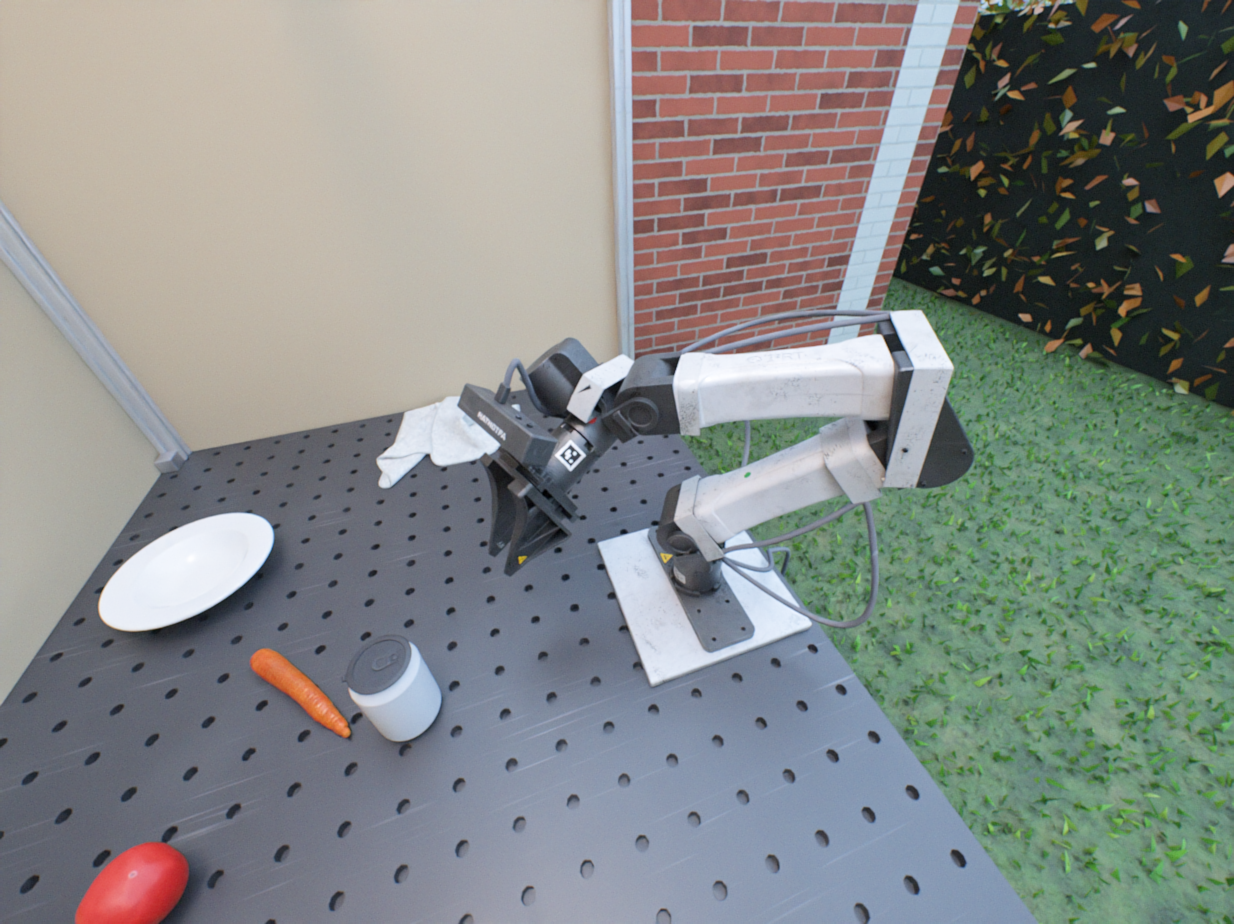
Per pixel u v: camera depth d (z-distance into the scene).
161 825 0.441
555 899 0.395
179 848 0.427
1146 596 1.424
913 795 0.456
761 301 2.195
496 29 0.700
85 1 0.565
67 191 0.651
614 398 0.479
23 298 0.667
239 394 0.874
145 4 0.581
